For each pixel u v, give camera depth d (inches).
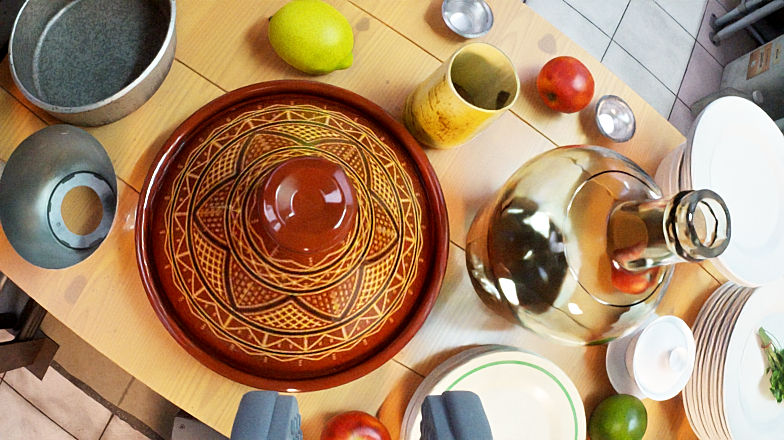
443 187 23.96
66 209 19.98
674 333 22.87
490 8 25.71
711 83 75.07
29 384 48.17
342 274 16.96
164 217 18.55
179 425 41.31
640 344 22.77
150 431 51.06
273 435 3.50
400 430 22.25
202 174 18.00
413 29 24.56
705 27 76.70
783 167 22.57
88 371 50.23
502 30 25.70
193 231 17.51
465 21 25.20
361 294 18.19
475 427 3.64
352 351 19.74
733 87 71.35
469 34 24.01
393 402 22.33
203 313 18.18
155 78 20.17
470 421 3.70
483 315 23.70
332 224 14.16
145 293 20.47
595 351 24.84
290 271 16.06
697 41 75.59
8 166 16.62
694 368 24.29
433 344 23.02
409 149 21.57
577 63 23.74
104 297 20.01
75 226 20.01
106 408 50.20
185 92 21.76
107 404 50.25
